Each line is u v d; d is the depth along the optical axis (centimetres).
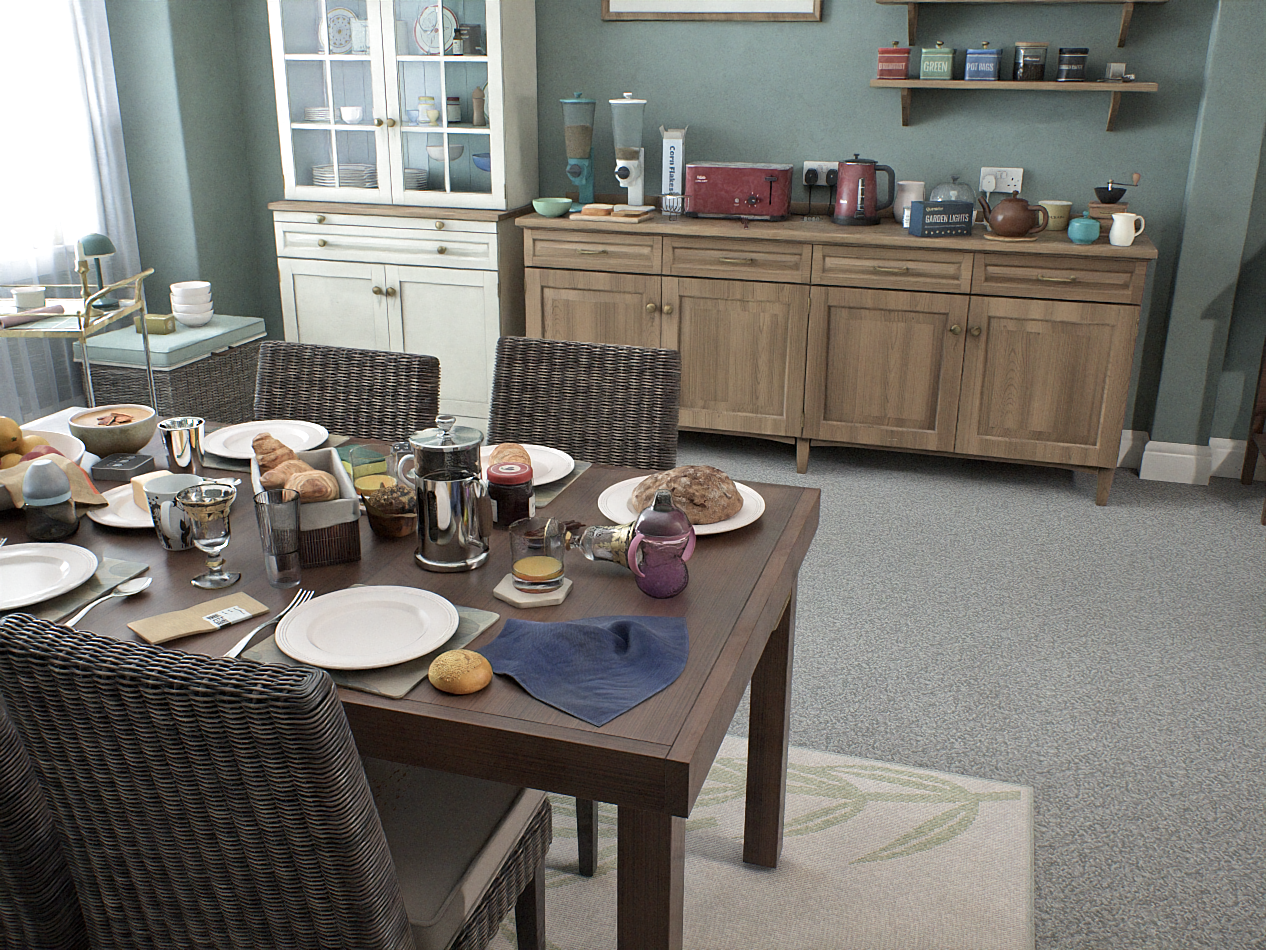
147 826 129.5
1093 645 316.1
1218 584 353.5
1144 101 413.9
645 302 437.1
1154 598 343.9
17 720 128.7
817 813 244.3
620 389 244.6
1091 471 411.3
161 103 480.4
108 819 133.7
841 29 435.6
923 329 410.4
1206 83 398.0
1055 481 438.2
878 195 450.5
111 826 132.6
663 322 437.5
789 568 182.4
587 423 247.5
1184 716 282.4
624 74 464.3
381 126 462.1
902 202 433.8
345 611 158.2
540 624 151.4
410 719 136.9
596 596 166.3
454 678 139.5
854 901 219.0
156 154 487.7
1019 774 258.9
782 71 446.5
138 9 469.0
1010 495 423.8
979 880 224.8
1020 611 335.1
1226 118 397.7
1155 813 246.0
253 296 541.0
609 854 231.2
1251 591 349.0
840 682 296.3
